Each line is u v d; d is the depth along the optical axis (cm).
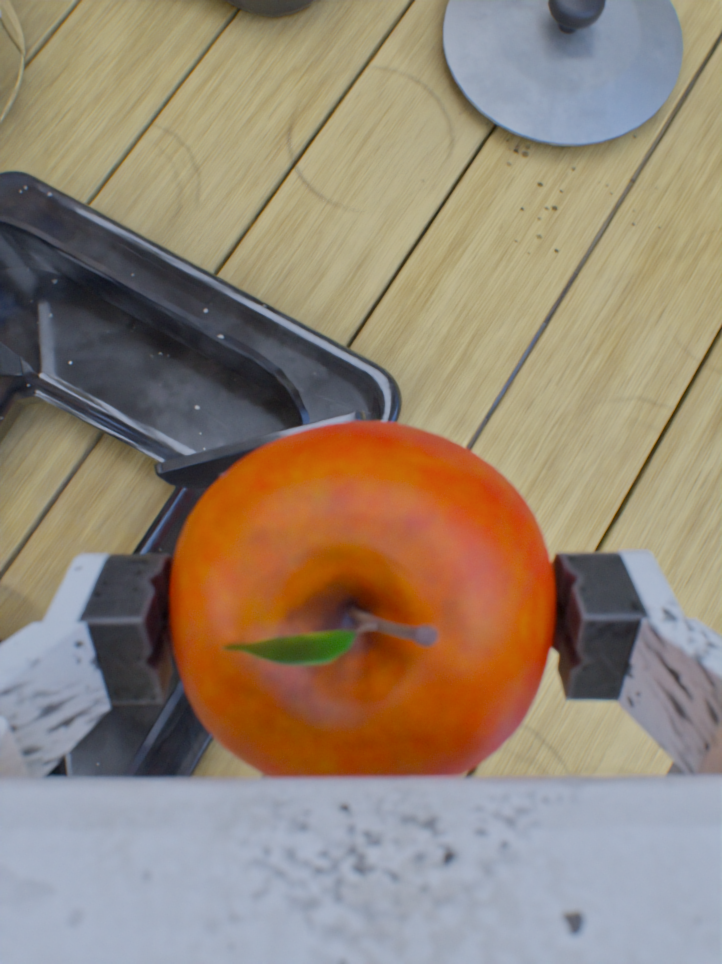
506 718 10.1
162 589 11.5
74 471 27.7
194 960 5.9
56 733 10.4
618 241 29.3
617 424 28.0
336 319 28.6
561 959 5.9
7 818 6.9
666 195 29.7
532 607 10.1
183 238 29.1
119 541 27.0
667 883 6.4
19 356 27.0
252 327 27.3
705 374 28.4
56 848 6.7
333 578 10.2
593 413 28.1
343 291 28.8
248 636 9.9
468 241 29.2
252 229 29.3
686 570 27.0
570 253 29.2
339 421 22.0
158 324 26.4
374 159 29.9
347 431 11.1
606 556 11.5
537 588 10.3
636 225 29.5
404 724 9.7
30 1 31.0
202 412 26.7
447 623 9.6
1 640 25.4
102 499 27.3
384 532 9.7
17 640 10.0
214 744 25.7
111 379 26.9
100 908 6.2
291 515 9.9
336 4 31.1
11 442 27.6
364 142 30.0
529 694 10.4
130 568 11.3
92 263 24.1
